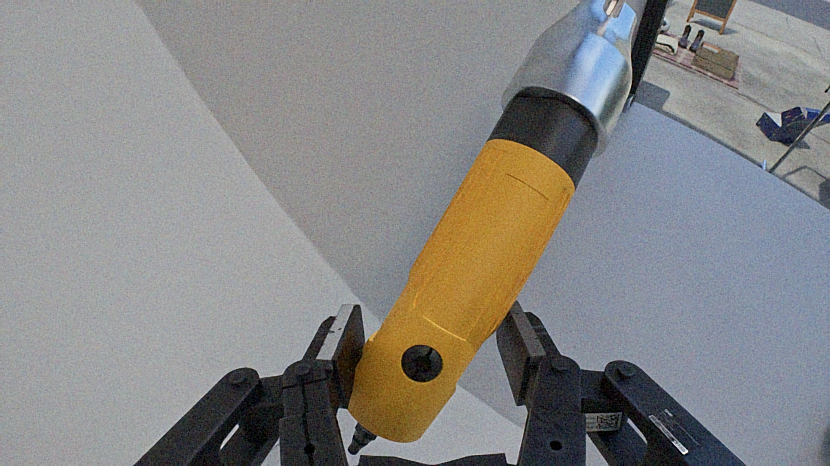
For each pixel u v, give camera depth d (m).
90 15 0.055
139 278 0.109
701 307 0.339
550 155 0.094
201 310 0.145
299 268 0.188
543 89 0.096
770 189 0.429
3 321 0.067
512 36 0.211
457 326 0.095
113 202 0.087
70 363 0.095
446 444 0.303
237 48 0.094
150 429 0.151
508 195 0.096
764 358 0.277
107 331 0.105
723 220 0.410
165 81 0.082
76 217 0.078
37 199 0.065
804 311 0.293
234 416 0.062
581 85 0.091
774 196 0.418
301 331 0.227
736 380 0.273
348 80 0.139
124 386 0.124
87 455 0.118
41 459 0.094
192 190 0.111
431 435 0.311
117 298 0.104
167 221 0.109
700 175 0.473
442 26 0.159
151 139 0.088
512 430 0.303
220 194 0.123
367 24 0.127
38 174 0.063
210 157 0.110
